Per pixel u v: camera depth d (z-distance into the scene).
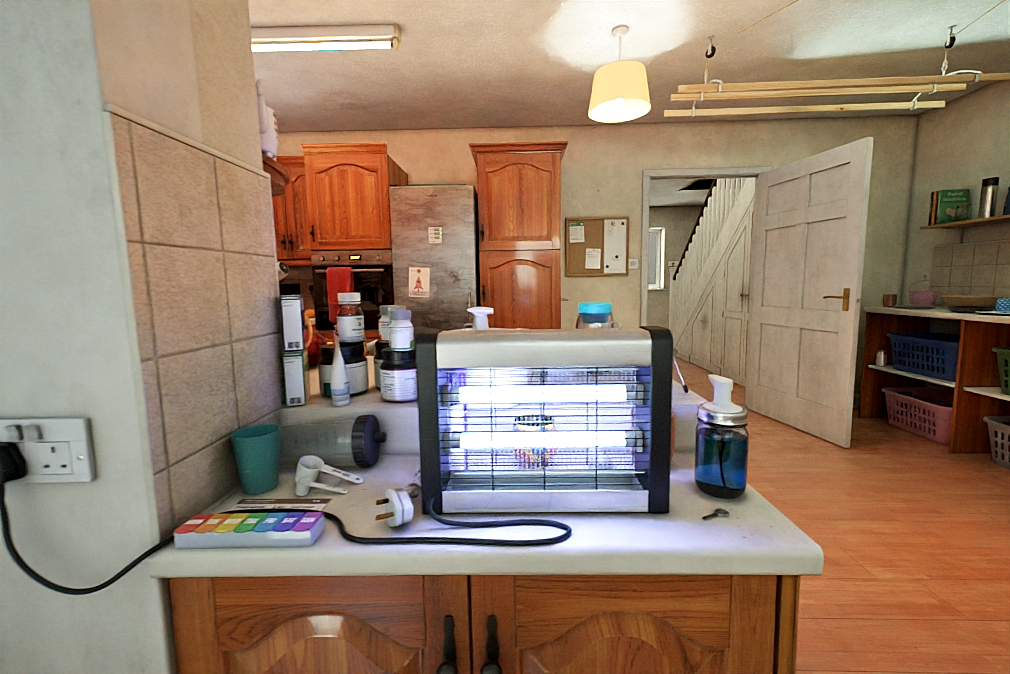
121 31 0.552
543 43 2.367
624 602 0.594
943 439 2.991
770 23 2.231
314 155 3.103
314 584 0.600
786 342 3.404
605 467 0.775
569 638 0.610
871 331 3.493
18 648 0.609
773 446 2.993
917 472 2.572
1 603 0.602
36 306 0.554
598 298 3.774
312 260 3.187
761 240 3.610
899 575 1.695
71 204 0.539
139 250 0.561
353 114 3.302
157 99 0.603
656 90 2.979
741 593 0.589
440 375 0.649
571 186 3.672
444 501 0.648
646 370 0.640
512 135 3.635
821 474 2.560
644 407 0.628
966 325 2.745
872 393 3.550
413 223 3.070
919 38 2.414
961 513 2.129
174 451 0.612
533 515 0.644
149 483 0.576
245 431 0.756
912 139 3.579
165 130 0.604
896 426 3.347
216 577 0.602
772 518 0.627
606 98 2.173
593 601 0.595
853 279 2.826
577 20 2.166
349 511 0.666
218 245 0.708
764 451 2.909
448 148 3.657
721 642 0.598
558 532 0.600
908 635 1.415
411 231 3.077
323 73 2.662
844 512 2.147
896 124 3.568
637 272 3.742
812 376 3.178
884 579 1.673
